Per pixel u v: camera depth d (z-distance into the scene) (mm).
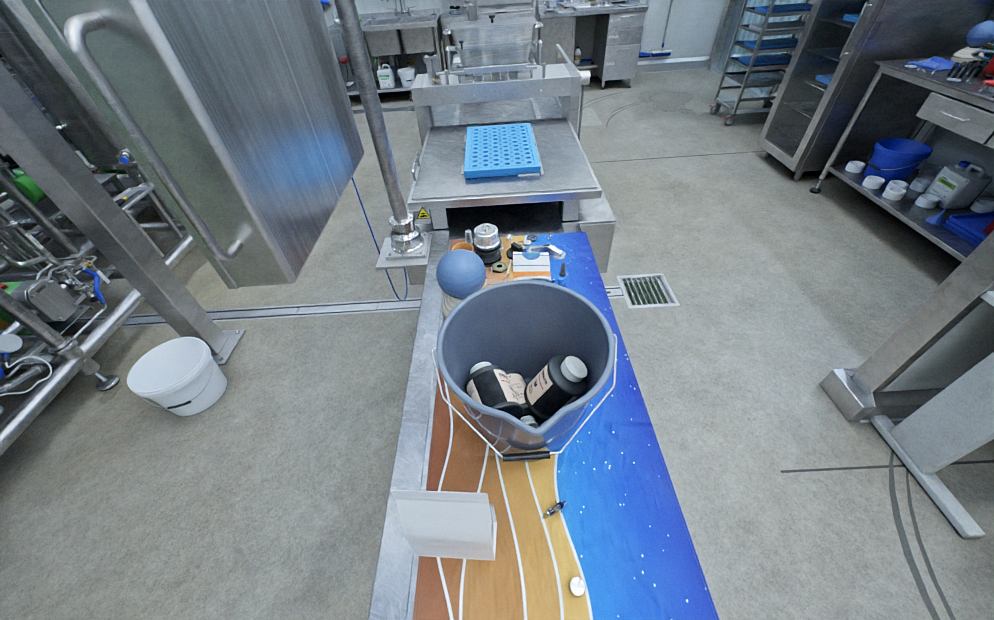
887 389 1626
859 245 2578
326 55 916
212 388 1933
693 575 640
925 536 1383
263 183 640
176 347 1972
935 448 1445
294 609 1336
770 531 1422
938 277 2318
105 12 437
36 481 1724
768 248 2610
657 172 3484
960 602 1249
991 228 2131
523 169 1466
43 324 1792
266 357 2170
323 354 2162
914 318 1446
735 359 1978
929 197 2487
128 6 434
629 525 698
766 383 1867
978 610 1232
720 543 1404
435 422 868
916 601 1257
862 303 2203
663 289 2420
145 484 1685
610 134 4170
